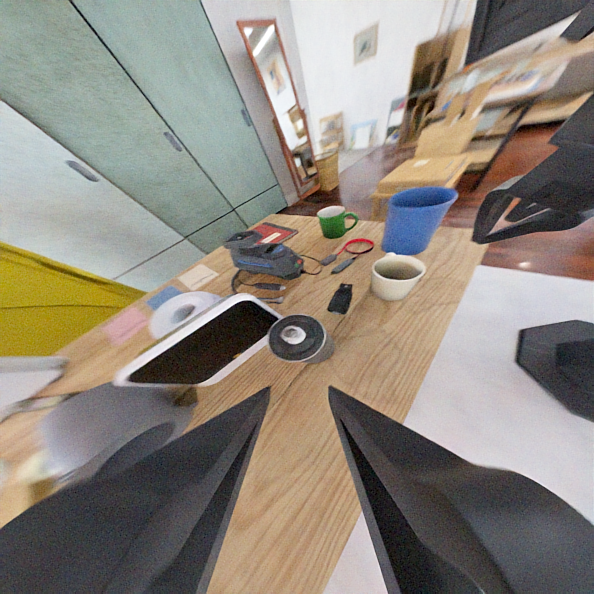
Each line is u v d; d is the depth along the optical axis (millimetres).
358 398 240
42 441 199
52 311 658
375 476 52
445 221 1482
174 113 1289
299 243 552
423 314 298
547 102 2274
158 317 391
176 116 1304
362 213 1921
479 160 1546
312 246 522
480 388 262
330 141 4255
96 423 201
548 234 1139
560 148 65
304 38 3001
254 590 160
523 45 2163
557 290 329
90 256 1294
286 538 175
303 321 221
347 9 2549
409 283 258
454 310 289
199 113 1388
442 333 270
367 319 317
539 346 272
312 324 215
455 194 283
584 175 66
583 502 182
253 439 63
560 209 93
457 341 312
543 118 2189
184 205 1593
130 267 1502
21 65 834
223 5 1223
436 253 384
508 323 311
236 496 50
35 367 377
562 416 224
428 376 287
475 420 241
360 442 53
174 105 1270
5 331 538
